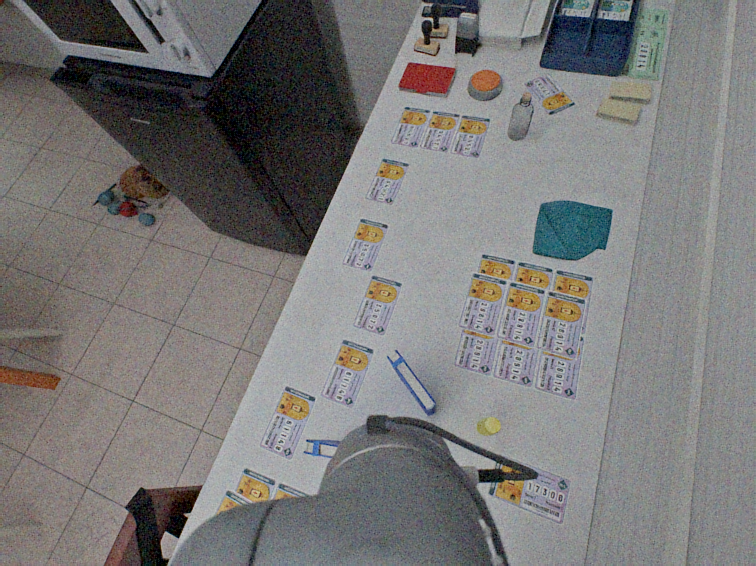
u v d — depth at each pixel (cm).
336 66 158.9
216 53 92.5
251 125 109.7
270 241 161.2
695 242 49.3
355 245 76.9
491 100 85.5
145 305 173.4
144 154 125.3
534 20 88.4
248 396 68.9
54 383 163.6
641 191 72.8
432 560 11.6
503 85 86.5
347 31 142.4
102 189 202.6
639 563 41.7
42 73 240.3
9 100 240.6
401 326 69.7
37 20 95.6
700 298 42.6
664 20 86.2
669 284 53.0
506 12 89.7
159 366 161.8
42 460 154.1
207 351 161.3
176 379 158.7
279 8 107.4
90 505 145.2
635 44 85.0
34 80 244.5
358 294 73.1
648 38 85.1
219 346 161.3
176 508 63.7
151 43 89.3
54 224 198.4
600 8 89.9
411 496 14.3
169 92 95.6
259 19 101.4
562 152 78.2
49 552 141.2
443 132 84.0
